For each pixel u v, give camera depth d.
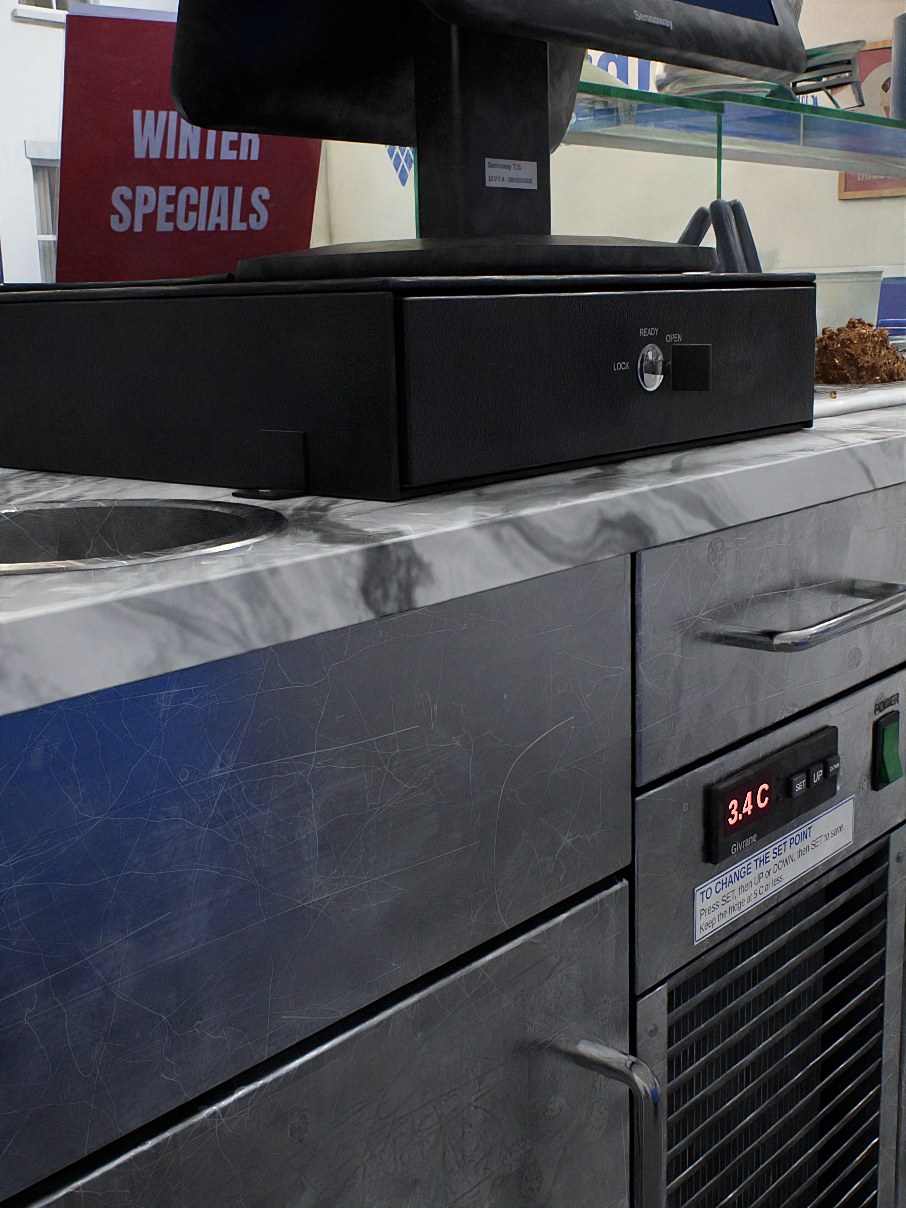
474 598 0.653
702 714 0.817
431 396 0.683
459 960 0.687
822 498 0.849
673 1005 0.917
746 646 0.819
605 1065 0.745
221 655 0.515
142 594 0.486
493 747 0.676
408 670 0.625
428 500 0.684
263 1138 0.590
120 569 0.526
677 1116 0.853
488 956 0.693
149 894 0.531
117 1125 0.532
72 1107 0.516
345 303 0.675
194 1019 0.555
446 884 0.661
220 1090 0.579
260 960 0.578
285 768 0.576
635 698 0.767
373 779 0.616
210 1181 0.571
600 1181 0.791
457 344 0.692
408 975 0.648
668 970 0.820
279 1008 0.589
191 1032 0.554
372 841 0.620
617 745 0.755
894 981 1.070
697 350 0.794
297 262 0.864
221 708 0.547
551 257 0.784
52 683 0.463
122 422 0.794
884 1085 1.078
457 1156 0.690
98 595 0.480
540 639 0.694
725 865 0.857
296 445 0.708
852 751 0.971
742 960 0.984
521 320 0.727
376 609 0.573
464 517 0.628
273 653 0.564
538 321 0.737
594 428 0.784
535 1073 0.732
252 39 0.823
